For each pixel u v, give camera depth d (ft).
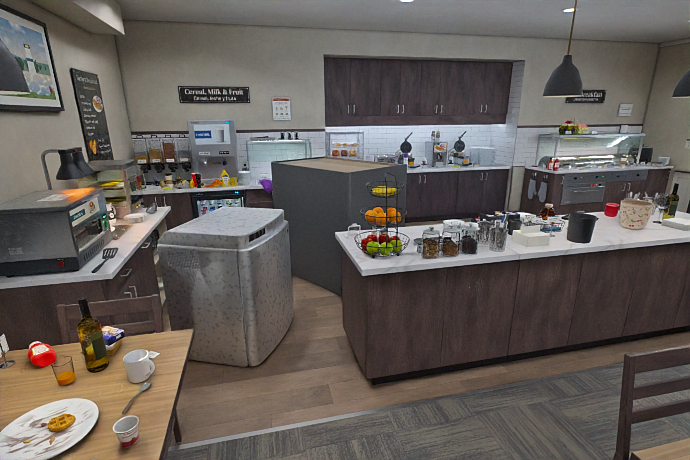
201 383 8.314
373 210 7.503
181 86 15.714
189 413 7.478
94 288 6.921
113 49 14.525
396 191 6.972
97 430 3.915
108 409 4.195
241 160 17.174
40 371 4.830
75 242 6.856
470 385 8.192
